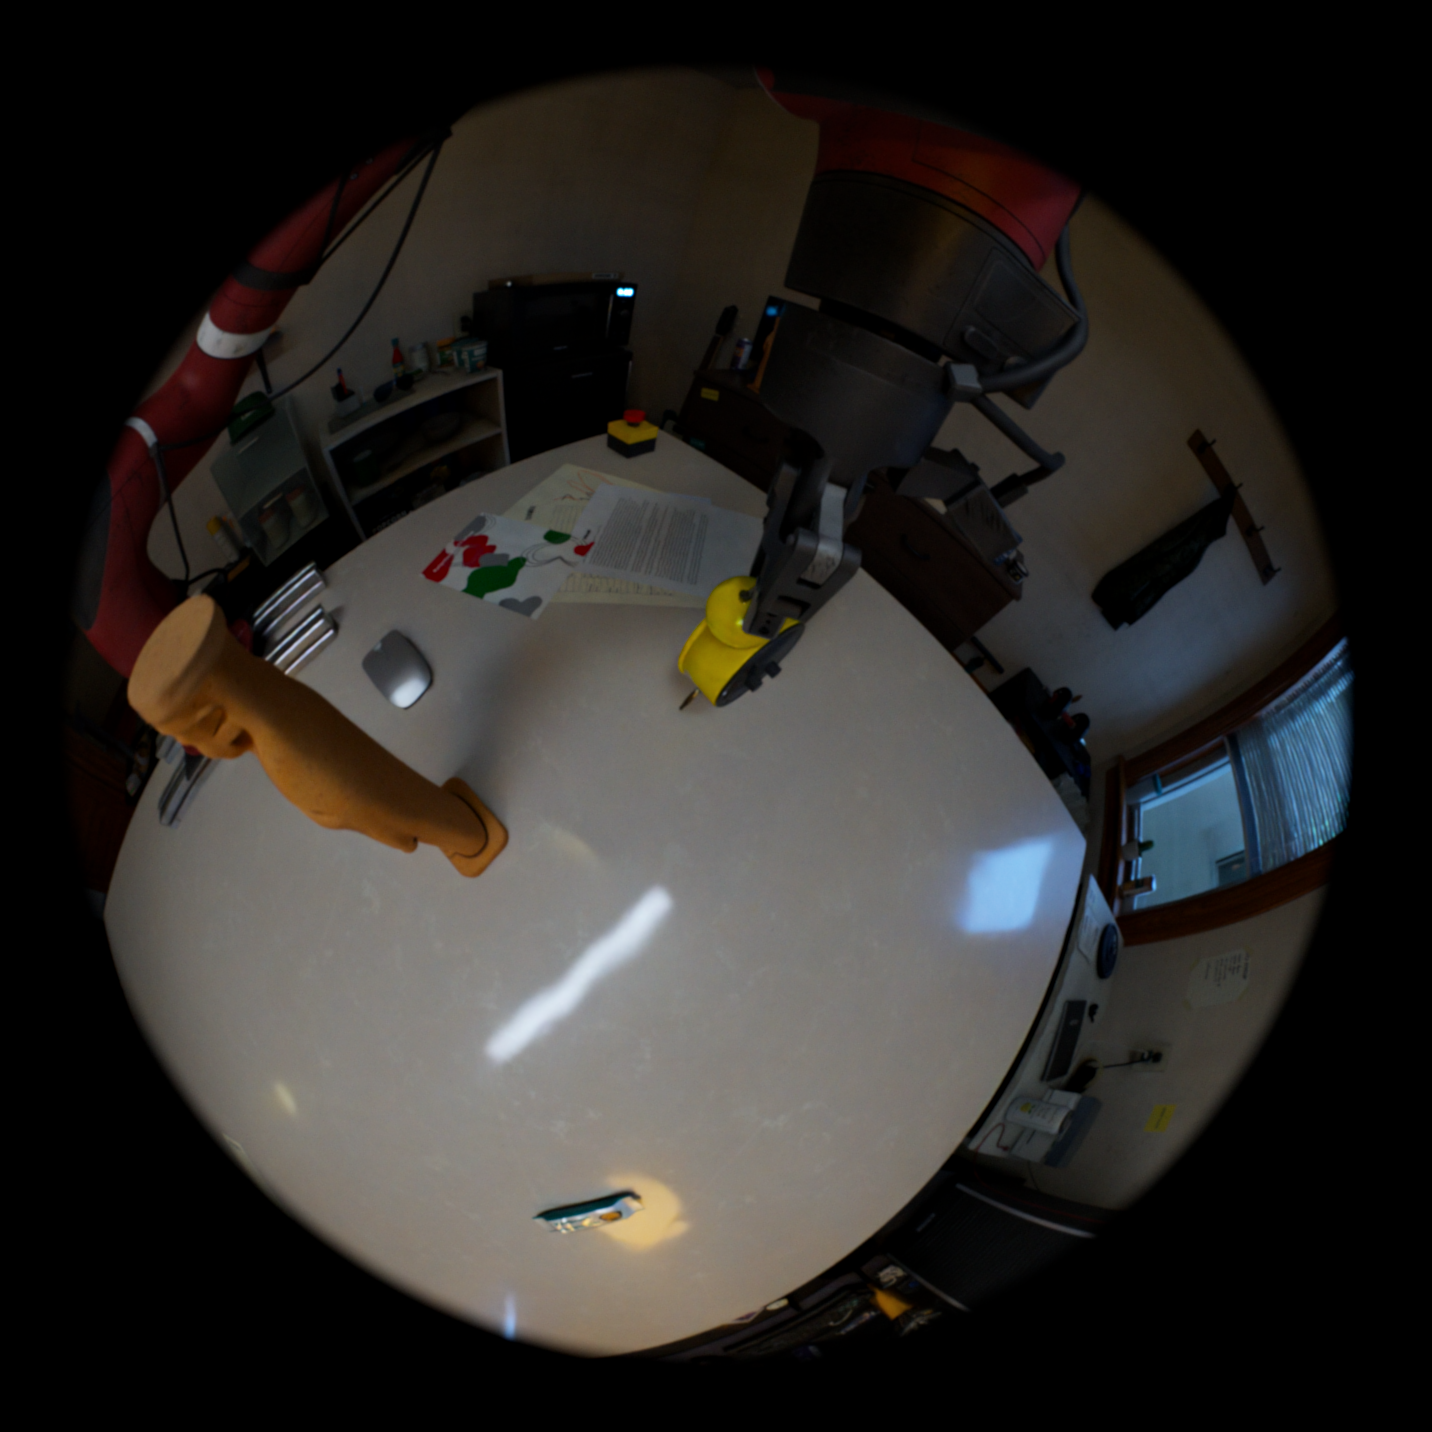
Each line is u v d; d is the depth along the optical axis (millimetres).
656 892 310
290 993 143
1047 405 599
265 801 219
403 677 311
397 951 221
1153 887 518
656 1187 162
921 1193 183
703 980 283
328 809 94
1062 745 1114
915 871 369
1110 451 514
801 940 315
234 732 52
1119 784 921
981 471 967
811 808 376
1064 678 1158
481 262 469
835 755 409
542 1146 166
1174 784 656
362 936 214
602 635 408
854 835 373
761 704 415
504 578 411
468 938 250
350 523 953
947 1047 275
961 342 56
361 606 349
